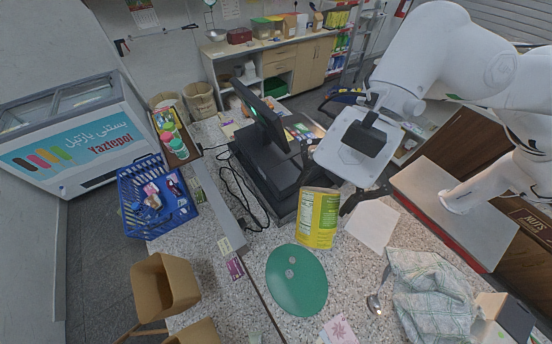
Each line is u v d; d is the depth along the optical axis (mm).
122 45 1495
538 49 272
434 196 741
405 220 645
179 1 1503
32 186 1356
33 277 1047
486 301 447
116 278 1264
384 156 232
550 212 862
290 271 542
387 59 213
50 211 1416
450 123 1277
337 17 2263
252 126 688
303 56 2237
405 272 511
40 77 1330
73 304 1151
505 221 668
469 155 1260
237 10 1817
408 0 2894
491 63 180
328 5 2191
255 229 627
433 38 181
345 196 708
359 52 2551
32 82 1320
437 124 1621
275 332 599
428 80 199
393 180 792
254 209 673
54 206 1479
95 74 1535
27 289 978
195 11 1631
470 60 184
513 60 176
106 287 1226
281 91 2514
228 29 1903
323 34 2131
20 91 1308
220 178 759
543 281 985
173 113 803
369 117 184
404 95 204
